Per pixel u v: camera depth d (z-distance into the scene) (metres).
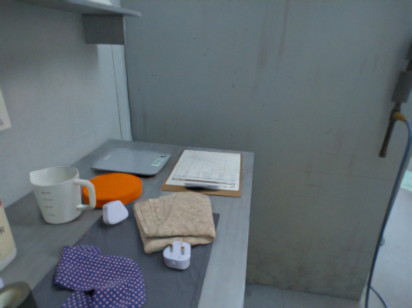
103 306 0.427
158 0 1.094
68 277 0.472
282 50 1.086
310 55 1.076
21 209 0.670
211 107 1.226
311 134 1.196
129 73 1.233
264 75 1.134
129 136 1.333
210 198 0.740
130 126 1.333
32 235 0.585
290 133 1.210
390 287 1.602
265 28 1.066
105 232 0.598
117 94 1.182
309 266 1.475
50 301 0.441
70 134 0.907
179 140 1.319
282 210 1.370
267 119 1.203
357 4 0.985
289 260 1.483
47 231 0.599
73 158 0.934
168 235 0.551
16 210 0.666
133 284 0.464
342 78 1.088
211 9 1.074
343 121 1.151
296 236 1.415
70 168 0.658
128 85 1.256
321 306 1.468
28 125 0.734
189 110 1.250
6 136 0.672
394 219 2.221
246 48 1.106
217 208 0.697
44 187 0.575
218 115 1.235
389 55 1.029
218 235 0.602
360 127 1.148
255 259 1.522
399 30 0.995
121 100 1.222
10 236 0.509
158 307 0.436
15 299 0.415
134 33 1.161
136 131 1.341
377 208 1.276
